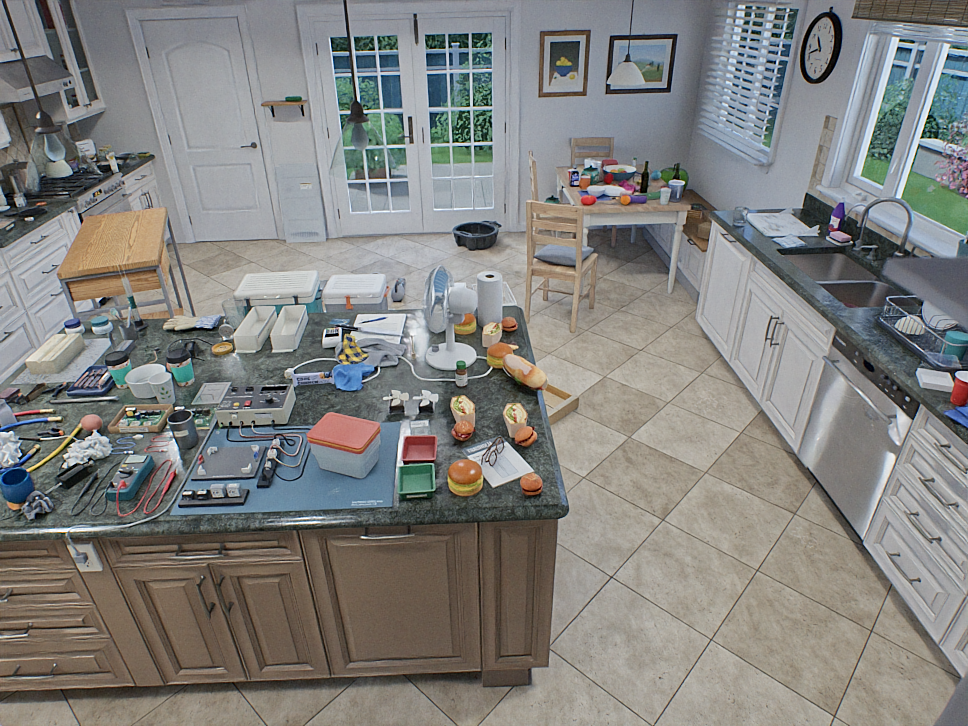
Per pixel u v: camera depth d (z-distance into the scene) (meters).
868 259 3.415
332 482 1.961
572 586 2.704
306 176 6.225
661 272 5.595
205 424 2.236
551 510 1.856
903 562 2.486
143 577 1.965
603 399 3.912
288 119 5.969
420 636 2.162
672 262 5.058
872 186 3.637
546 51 5.743
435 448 2.042
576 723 2.201
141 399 2.392
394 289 5.159
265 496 1.913
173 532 1.829
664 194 4.770
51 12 5.057
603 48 5.755
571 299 5.158
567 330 4.700
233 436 2.175
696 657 2.405
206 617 2.076
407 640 2.171
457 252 6.124
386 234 6.596
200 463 2.015
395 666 2.242
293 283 4.610
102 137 5.987
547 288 5.090
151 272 3.510
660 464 3.374
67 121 5.251
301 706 2.275
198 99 5.849
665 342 4.511
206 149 6.086
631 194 4.871
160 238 3.745
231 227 6.481
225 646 2.156
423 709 2.256
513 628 2.158
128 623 2.071
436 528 1.903
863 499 2.725
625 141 6.186
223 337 2.807
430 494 1.884
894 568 2.543
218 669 2.223
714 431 3.610
